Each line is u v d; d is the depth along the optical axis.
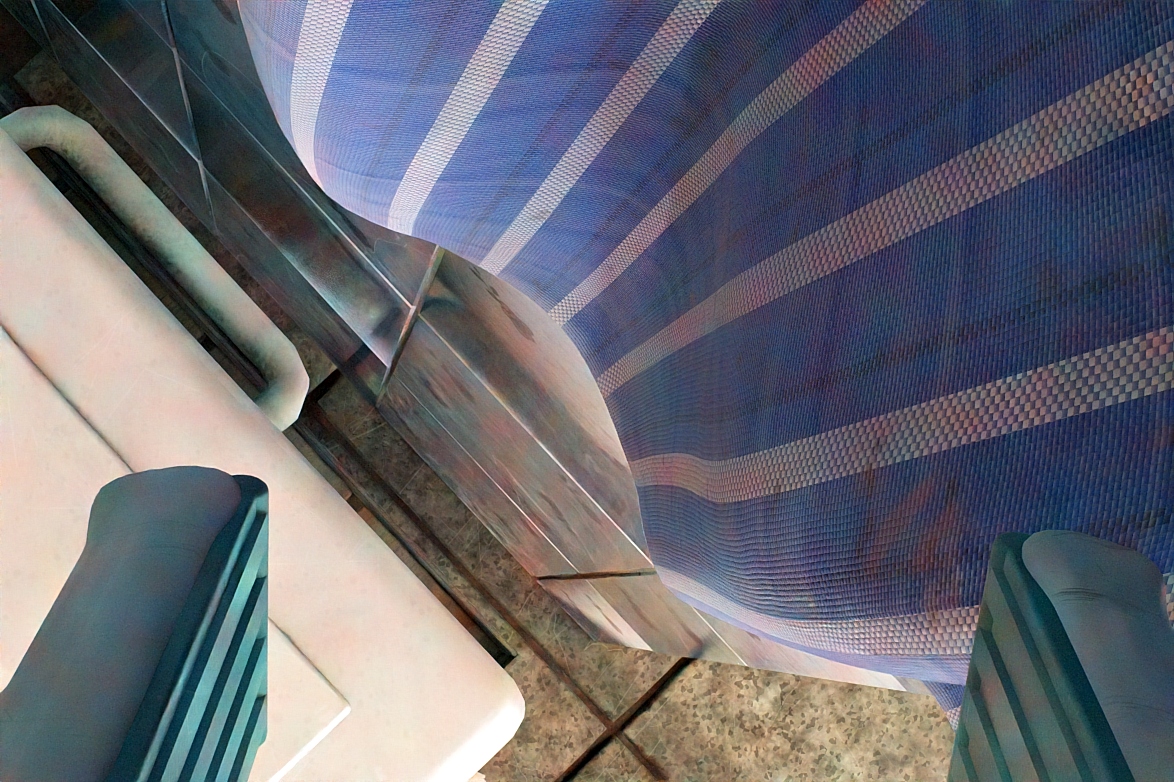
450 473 1.208
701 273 0.387
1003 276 0.215
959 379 0.223
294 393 0.698
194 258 0.703
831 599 0.253
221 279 0.704
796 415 0.272
